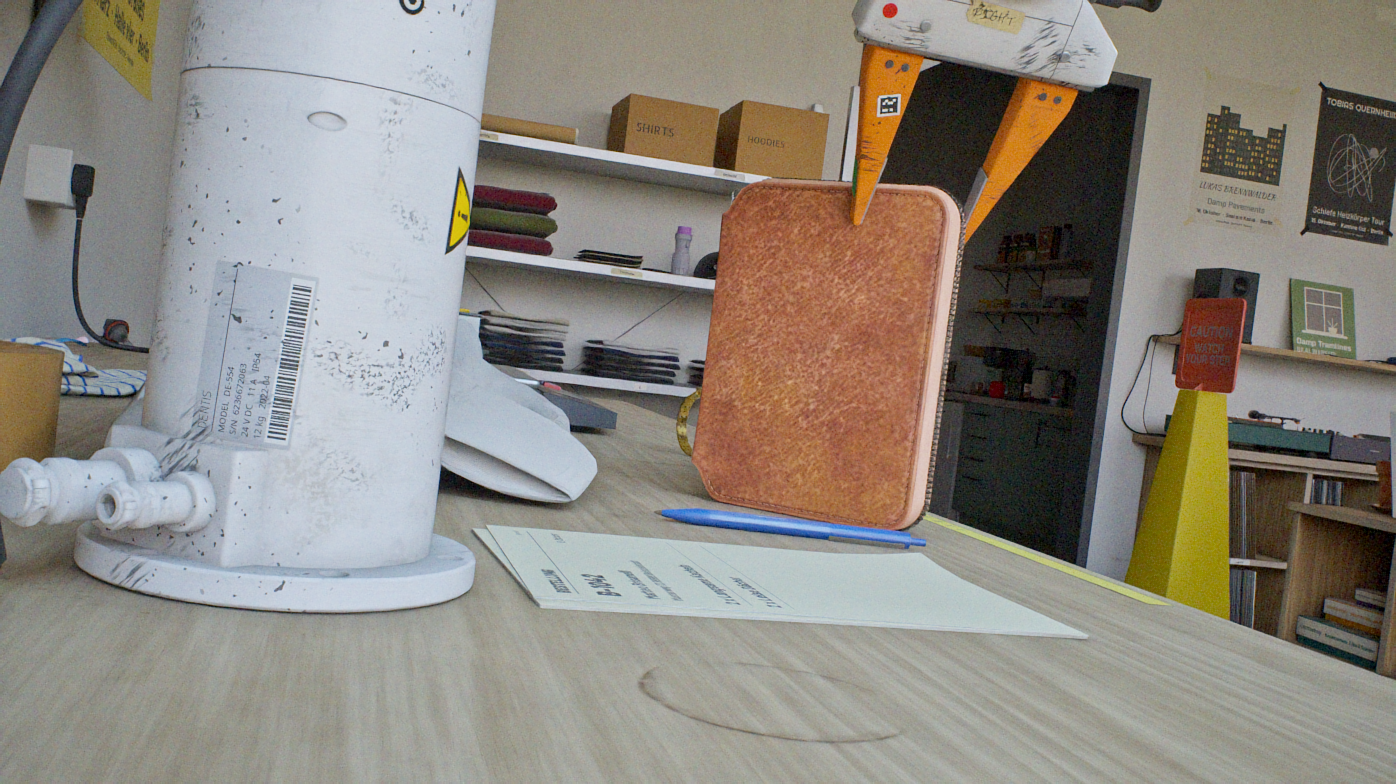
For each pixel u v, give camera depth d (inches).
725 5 185.12
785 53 187.69
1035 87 27.60
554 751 11.26
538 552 20.69
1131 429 204.11
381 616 15.42
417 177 15.94
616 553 21.51
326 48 15.25
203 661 12.66
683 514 26.61
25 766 9.38
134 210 90.62
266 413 15.35
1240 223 207.61
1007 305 362.22
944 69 370.56
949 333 29.13
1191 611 23.50
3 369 21.10
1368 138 212.67
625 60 182.10
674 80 183.96
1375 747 14.94
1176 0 202.56
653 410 186.00
